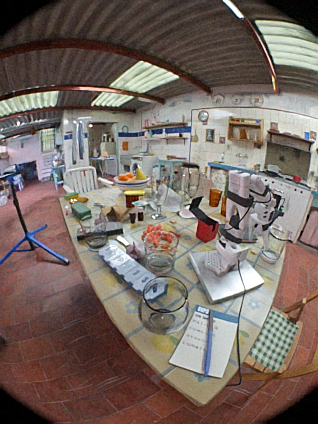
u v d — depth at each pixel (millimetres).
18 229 1690
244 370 394
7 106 1405
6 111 1534
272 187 1669
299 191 1349
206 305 264
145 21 551
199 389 98
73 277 1112
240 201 290
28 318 602
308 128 1196
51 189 3880
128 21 518
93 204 730
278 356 222
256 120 1797
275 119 1621
